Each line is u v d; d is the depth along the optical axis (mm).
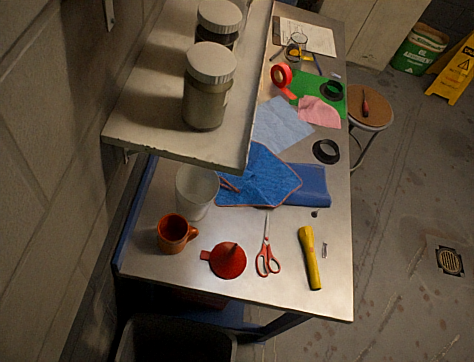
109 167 664
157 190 1070
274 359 1734
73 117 449
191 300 1532
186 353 1655
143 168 1004
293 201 1141
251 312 1828
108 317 1005
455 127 3022
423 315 2033
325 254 1082
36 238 425
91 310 785
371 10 2637
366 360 1828
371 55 2956
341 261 1083
